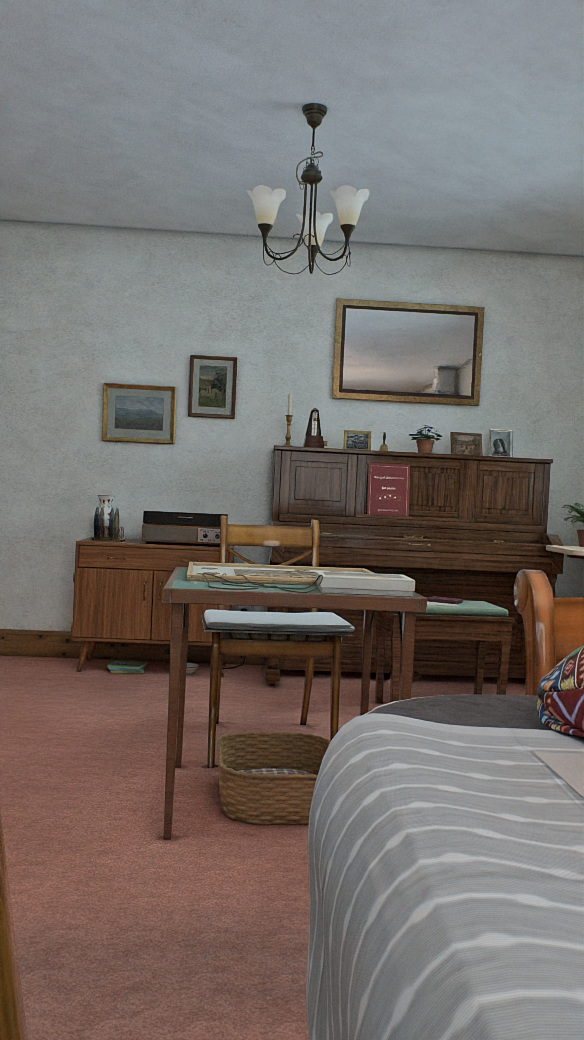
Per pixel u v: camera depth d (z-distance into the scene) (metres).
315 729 3.635
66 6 2.668
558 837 0.467
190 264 4.908
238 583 2.568
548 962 0.327
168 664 4.872
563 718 0.682
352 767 0.593
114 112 3.399
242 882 2.159
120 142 3.689
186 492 4.947
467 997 0.311
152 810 2.620
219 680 3.562
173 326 4.914
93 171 4.039
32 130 3.607
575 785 0.556
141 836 2.418
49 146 3.768
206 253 4.910
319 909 0.593
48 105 3.365
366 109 3.271
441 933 0.356
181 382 4.926
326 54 2.882
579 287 5.024
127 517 4.935
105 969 1.737
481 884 0.390
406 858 0.430
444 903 0.376
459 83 3.037
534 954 0.332
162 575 4.515
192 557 4.520
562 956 0.333
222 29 2.758
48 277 4.870
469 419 5.016
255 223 4.693
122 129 3.555
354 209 3.155
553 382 5.033
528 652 1.134
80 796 2.710
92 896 2.047
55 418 4.897
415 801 0.498
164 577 4.516
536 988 0.308
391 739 0.622
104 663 4.815
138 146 3.722
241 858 2.302
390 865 0.436
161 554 4.511
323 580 2.415
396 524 4.608
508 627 3.911
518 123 3.329
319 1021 0.550
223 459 4.952
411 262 4.970
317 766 2.952
